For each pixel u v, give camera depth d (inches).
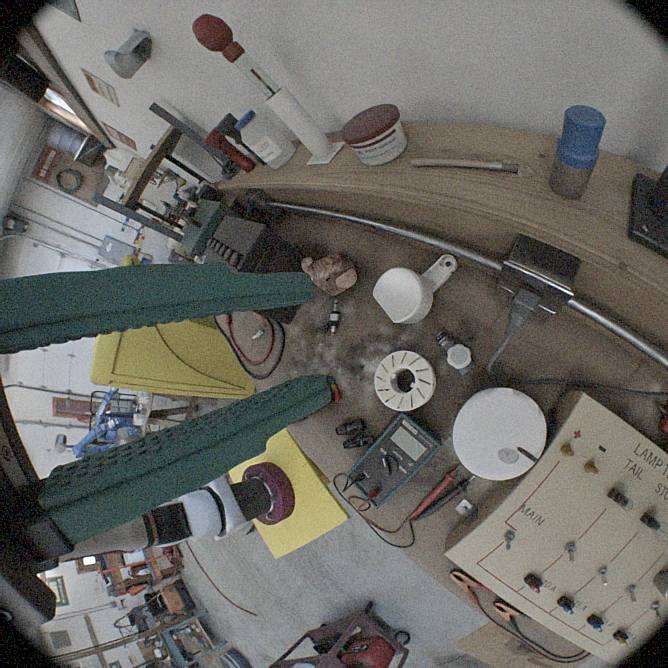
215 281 2.15
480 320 12.66
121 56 7.11
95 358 32.48
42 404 97.74
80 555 3.70
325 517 16.07
